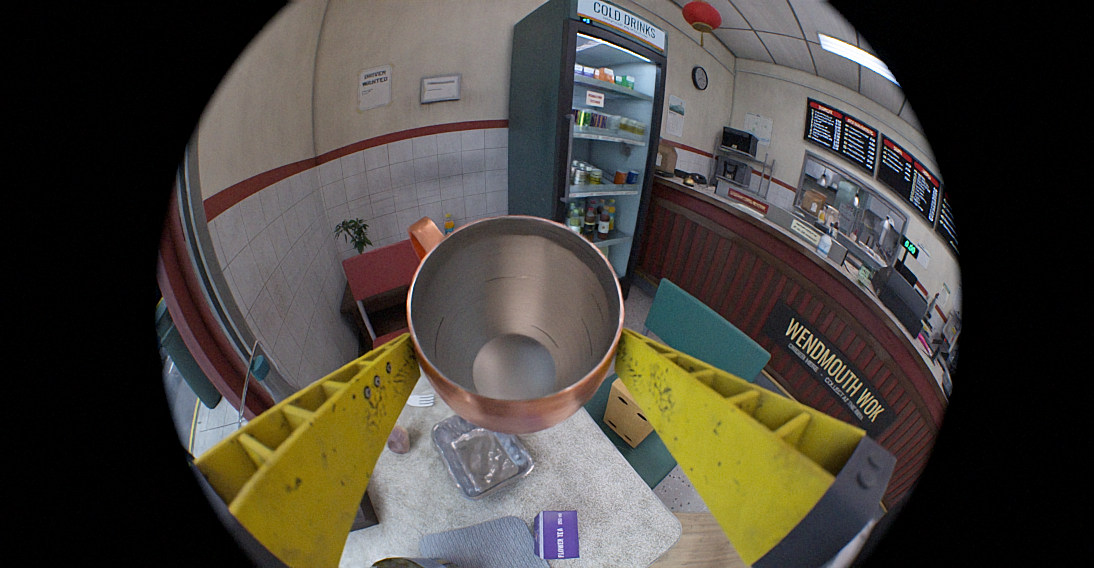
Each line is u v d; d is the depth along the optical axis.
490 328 0.185
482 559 0.217
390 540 0.203
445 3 0.602
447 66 0.932
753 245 1.152
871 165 0.817
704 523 0.342
